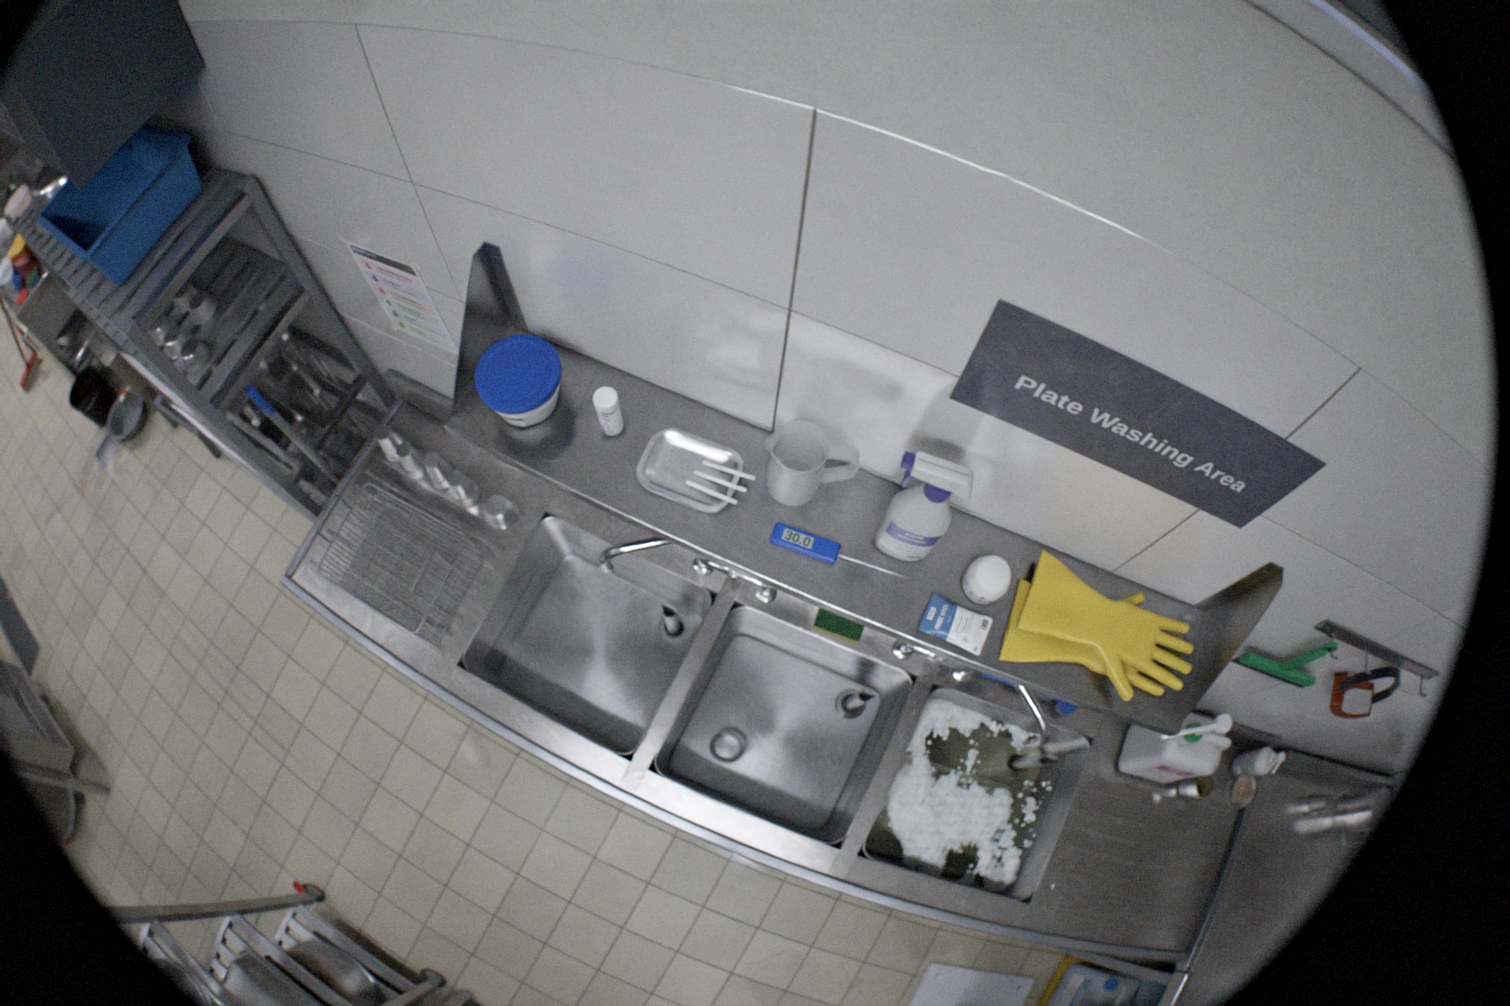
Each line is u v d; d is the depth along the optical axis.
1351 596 0.704
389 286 1.334
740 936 1.874
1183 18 0.349
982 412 0.836
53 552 2.440
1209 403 0.620
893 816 1.441
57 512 2.554
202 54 0.901
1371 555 0.622
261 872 1.852
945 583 0.992
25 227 1.230
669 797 1.379
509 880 1.958
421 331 1.450
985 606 0.972
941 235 0.645
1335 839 1.105
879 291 0.751
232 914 1.282
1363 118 0.303
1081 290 0.609
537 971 1.782
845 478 1.025
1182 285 0.536
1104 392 0.696
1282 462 0.614
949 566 1.005
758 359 0.968
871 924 1.879
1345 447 0.540
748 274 0.829
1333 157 0.346
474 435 1.115
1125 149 0.466
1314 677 0.877
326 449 2.102
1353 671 0.842
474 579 1.620
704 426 1.122
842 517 1.046
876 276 0.734
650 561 1.651
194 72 0.906
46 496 2.596
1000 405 0.804
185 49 0.859
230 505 2.627
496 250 1.030
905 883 1.261
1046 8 0.407
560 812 2.096
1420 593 0.598
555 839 2.046
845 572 1.004
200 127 1.136
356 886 1.886
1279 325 0.497
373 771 2.125
